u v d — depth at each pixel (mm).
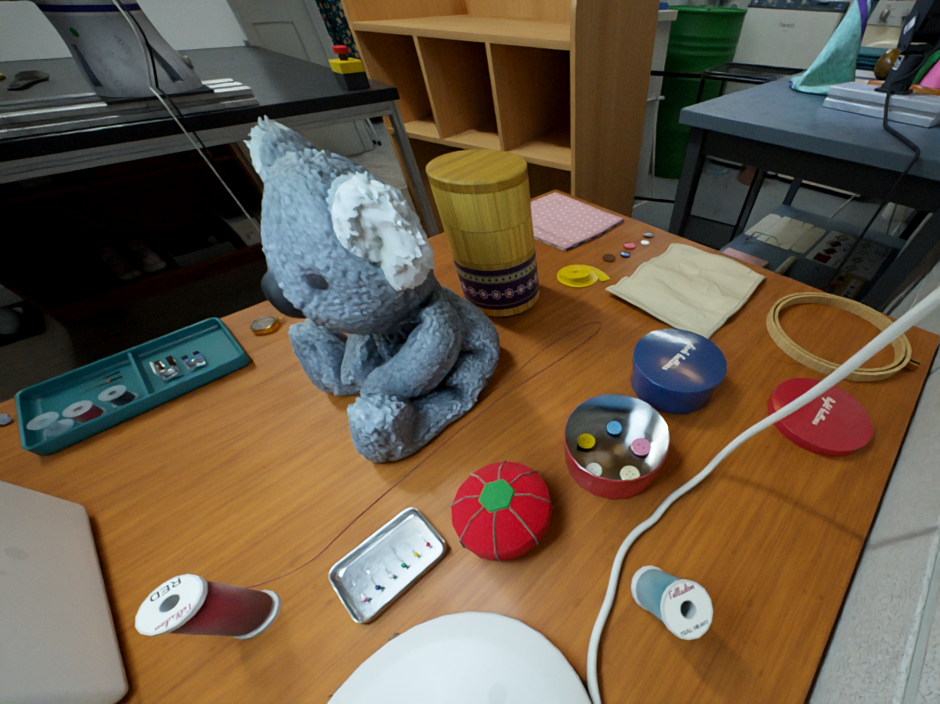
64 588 194
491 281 360
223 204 1920
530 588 225
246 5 2219
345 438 295
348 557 228
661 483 273
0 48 1104
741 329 396
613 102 1231
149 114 717
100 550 235
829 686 192
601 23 1002
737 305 416
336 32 2925
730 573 232
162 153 755
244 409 312
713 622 215
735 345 379
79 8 611
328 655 201
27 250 1474
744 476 278
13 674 151
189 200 1822
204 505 256
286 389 328
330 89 938
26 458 278
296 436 295
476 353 304
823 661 211
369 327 235
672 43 2256
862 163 707
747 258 1496
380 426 232
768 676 198
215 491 263
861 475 281
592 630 211
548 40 962
